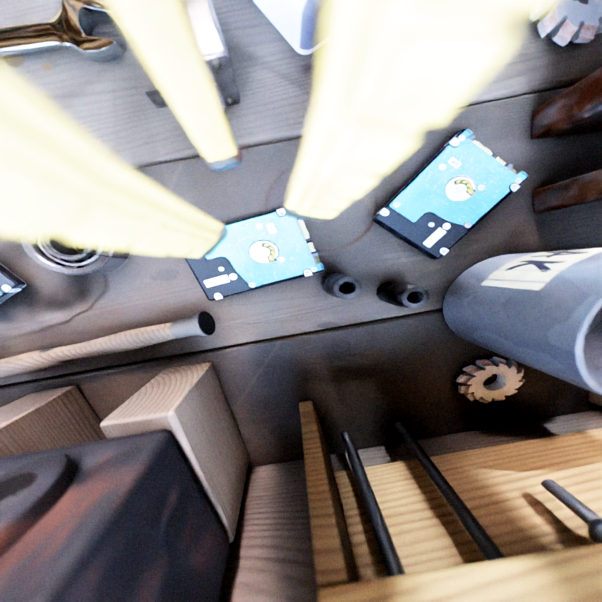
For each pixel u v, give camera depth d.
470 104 0.131
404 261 0.149
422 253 0.148
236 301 0.152
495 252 0.149
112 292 0.148
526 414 0.183
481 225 0.145
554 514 0.111
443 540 0.109
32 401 0.146
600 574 0.065
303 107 0.126
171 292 0.150
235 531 0.131
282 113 0.126
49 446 0.137
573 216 0.145
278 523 0.141
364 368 0.168
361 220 0.142
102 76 0.119
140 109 0.124
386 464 0.152
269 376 0.168
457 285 0.145
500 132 0.132
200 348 0.160
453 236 0.139
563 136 0.133
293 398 0.173
